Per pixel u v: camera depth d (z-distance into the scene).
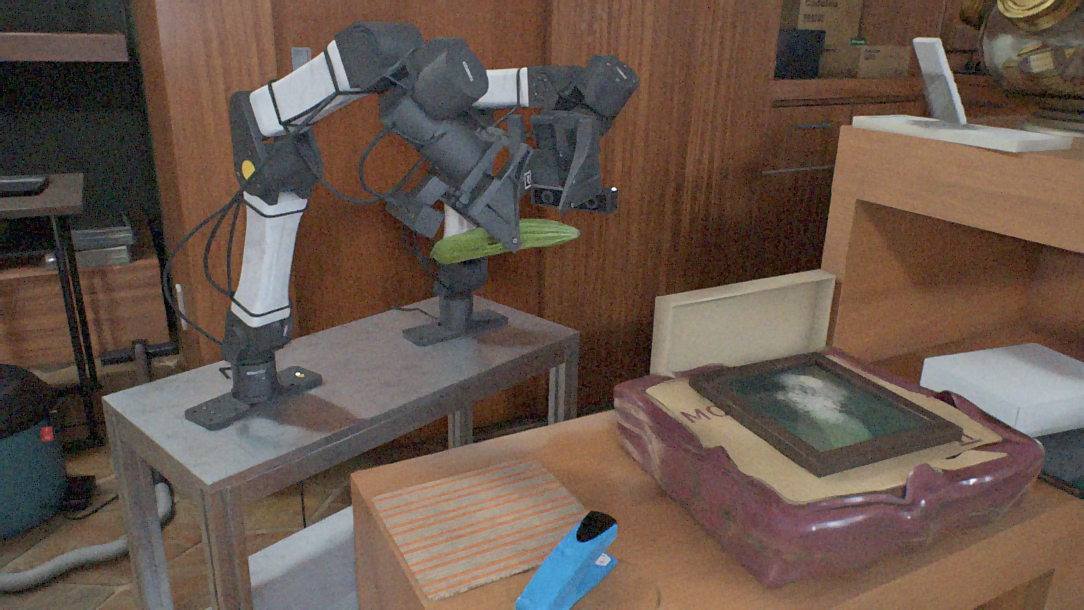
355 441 1.124
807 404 0.958
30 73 3.114
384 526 0.879
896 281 1.313
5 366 1.850
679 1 2.149
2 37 2.304
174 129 1.657
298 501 1.947
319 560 1.355
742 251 2.549
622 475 0.989
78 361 2.083
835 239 1.249
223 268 1.790
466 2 1.908
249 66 1.689
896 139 1.127
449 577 0.795
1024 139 0.983
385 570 0.882
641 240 2.335
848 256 1.235
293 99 0.916
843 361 1.125
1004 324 1.514
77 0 3.116
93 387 2.491
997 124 1.268
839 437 0.890
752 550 0.802
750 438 0.908
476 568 0.809
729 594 0.786
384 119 0.819
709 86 2.284
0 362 2.359
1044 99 1.102
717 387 0.987
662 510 0.920
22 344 2.604
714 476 0.836
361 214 1.942
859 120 1.191
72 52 2.396
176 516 1.878
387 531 0.870
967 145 1.035
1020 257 1.470
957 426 0.904
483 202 0.840
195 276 1.766
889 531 0.795
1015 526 0.908
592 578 0.787
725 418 0.953
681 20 2.170
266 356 1.151
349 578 1.313
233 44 1.662
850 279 1.254
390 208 0.901
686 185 2.354
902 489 0.828
